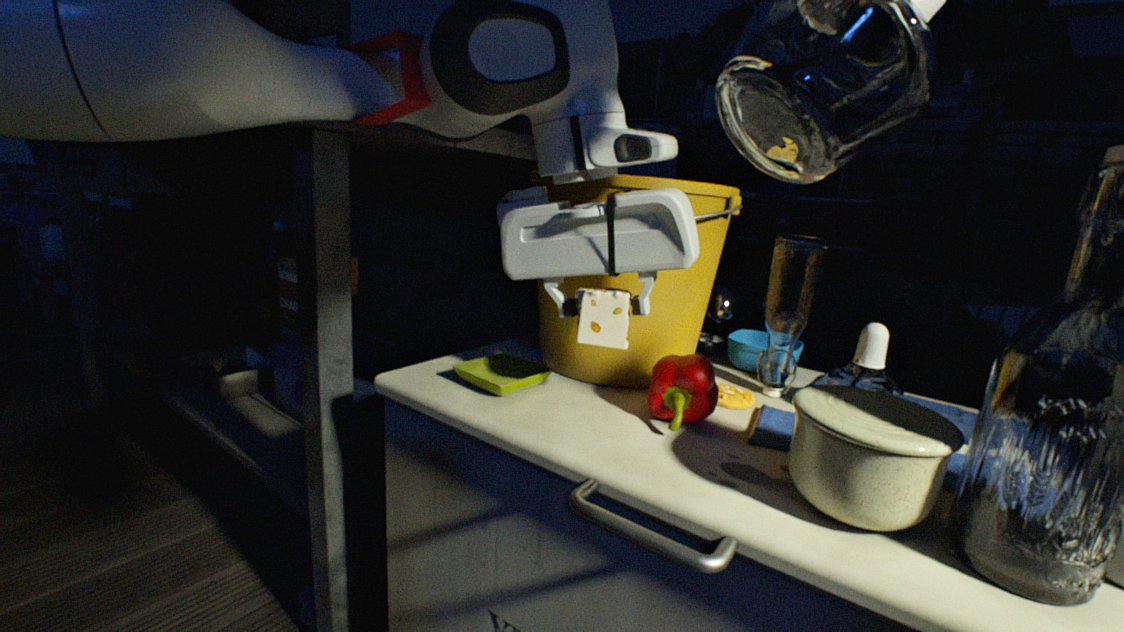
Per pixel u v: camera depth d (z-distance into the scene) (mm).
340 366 688
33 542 975
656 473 437
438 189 1208
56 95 284
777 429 529
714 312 779
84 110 296
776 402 626
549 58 403
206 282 1265
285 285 1302
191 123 333
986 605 308
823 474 369
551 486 482
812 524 381
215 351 1230
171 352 1346
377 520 1155
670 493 408
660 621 434
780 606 371
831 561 341
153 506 1120
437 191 1211
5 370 1734
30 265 2071
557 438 485
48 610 830
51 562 930
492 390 567
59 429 1394
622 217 479
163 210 1681
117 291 1862
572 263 509
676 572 418
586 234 497
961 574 336
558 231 507
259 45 369
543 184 610
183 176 1112
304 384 692
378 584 933
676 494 407
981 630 292
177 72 305
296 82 416
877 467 344
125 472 1231
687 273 596
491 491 531
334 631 766
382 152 1021
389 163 1296
